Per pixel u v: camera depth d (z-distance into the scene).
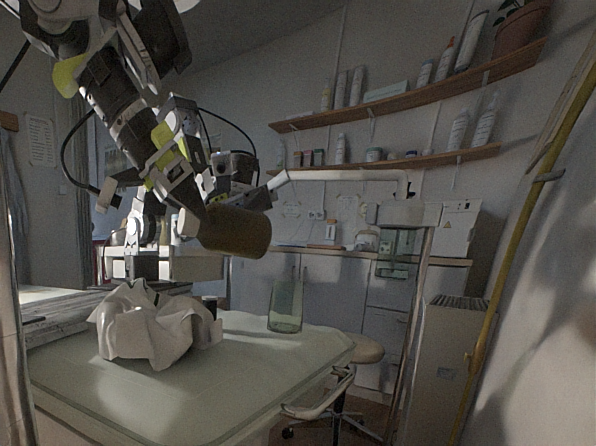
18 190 2.239
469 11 1.704
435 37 1.793
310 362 0.561
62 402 0.456
